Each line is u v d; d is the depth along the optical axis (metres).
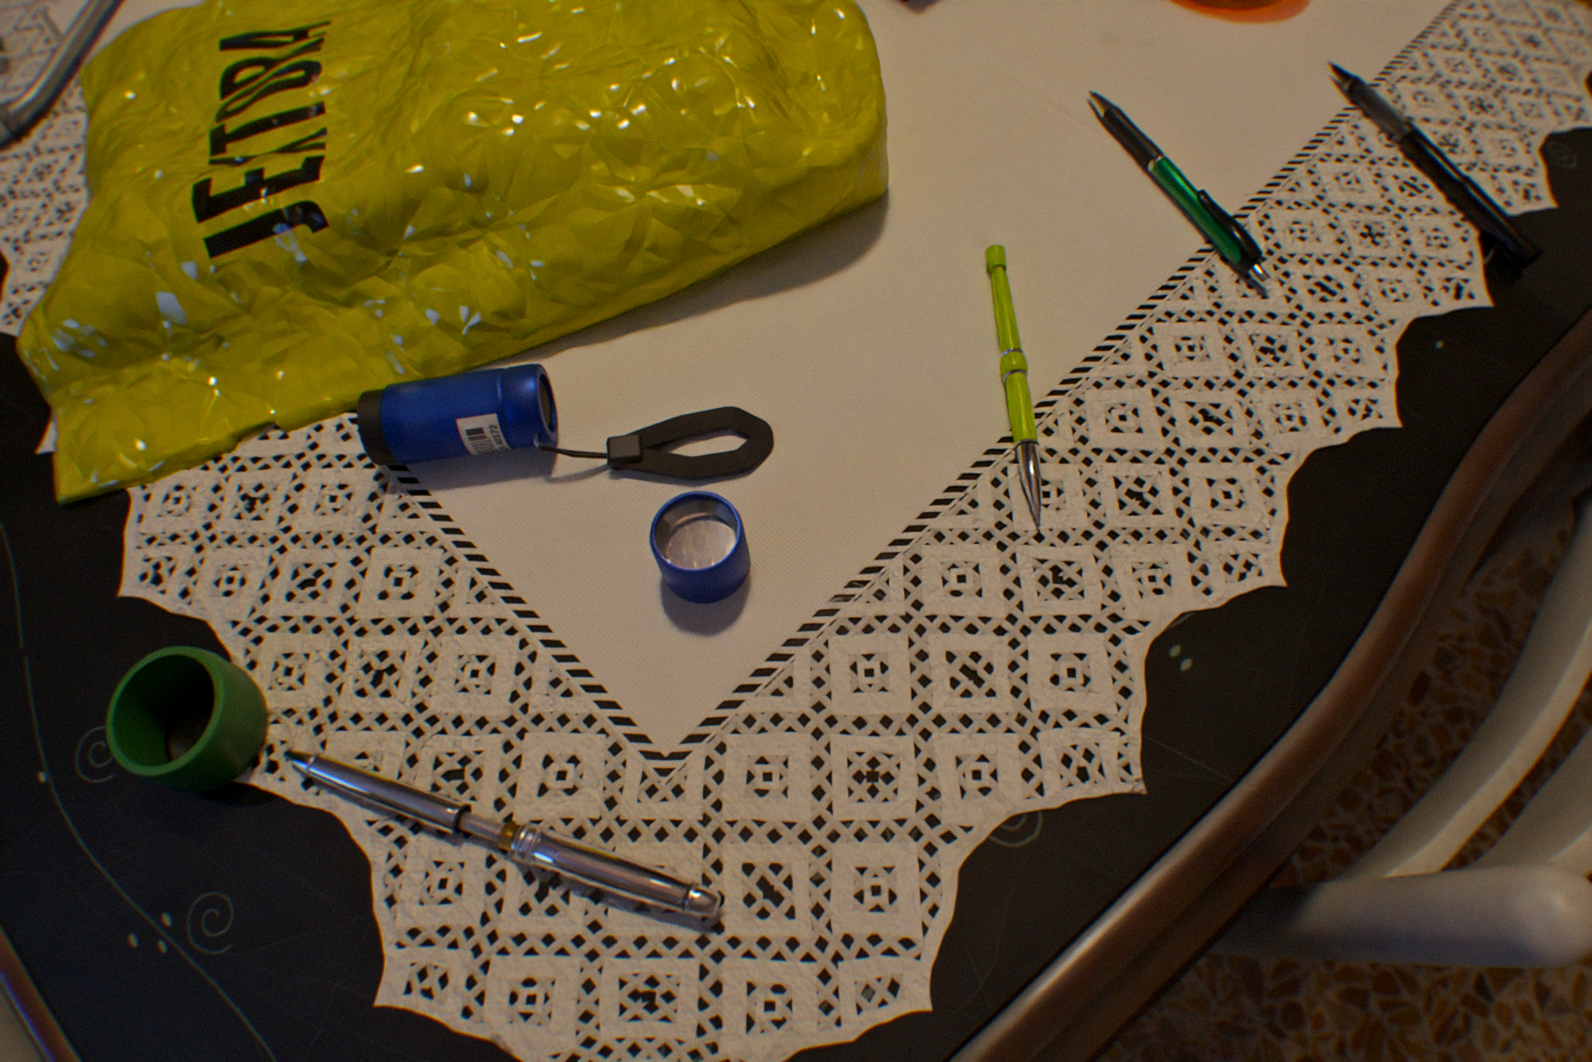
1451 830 0.388
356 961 0.268
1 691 0.307
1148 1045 0.931
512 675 0.310
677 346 0.376
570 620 0.320
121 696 0.278
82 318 0.340
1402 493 0.343
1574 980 0.936
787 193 0.359
